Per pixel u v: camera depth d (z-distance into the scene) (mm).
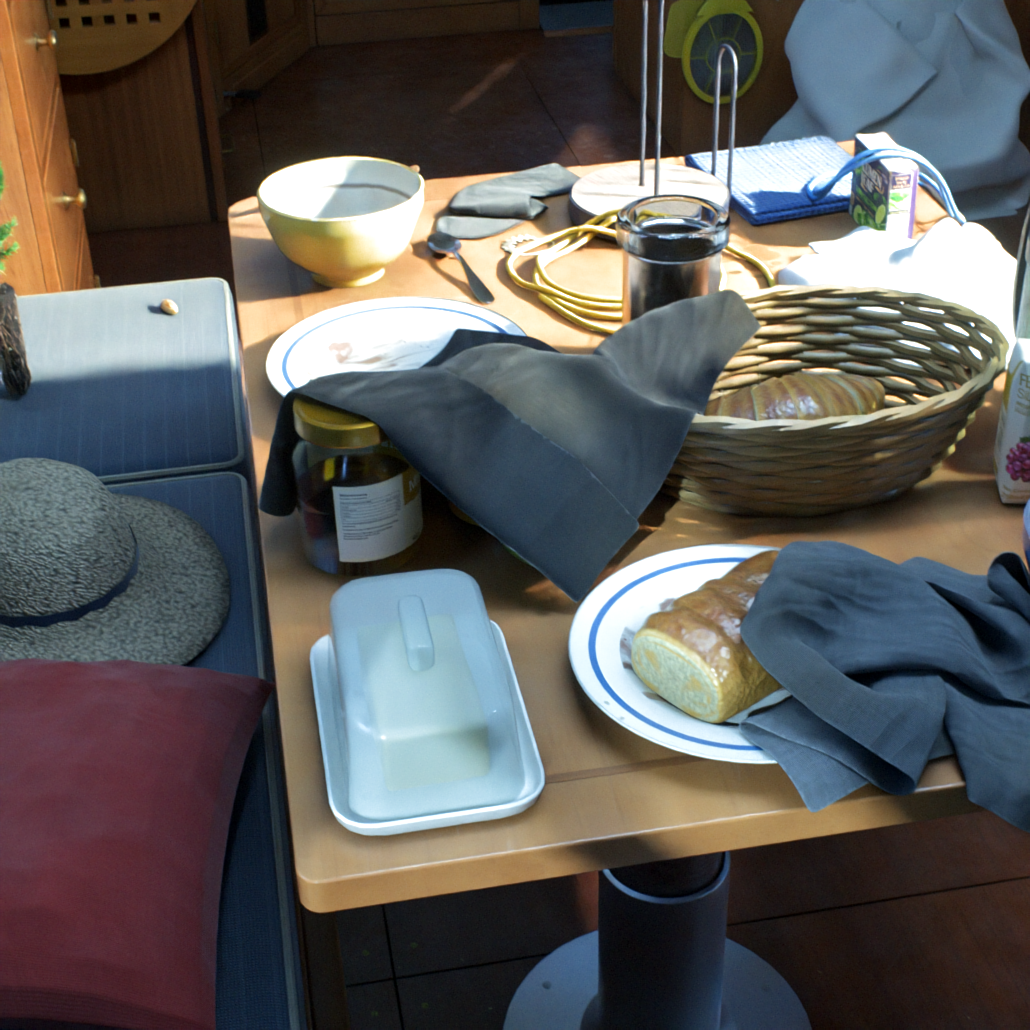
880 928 1709
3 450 1706
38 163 2057
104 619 1406
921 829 1828
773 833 835
